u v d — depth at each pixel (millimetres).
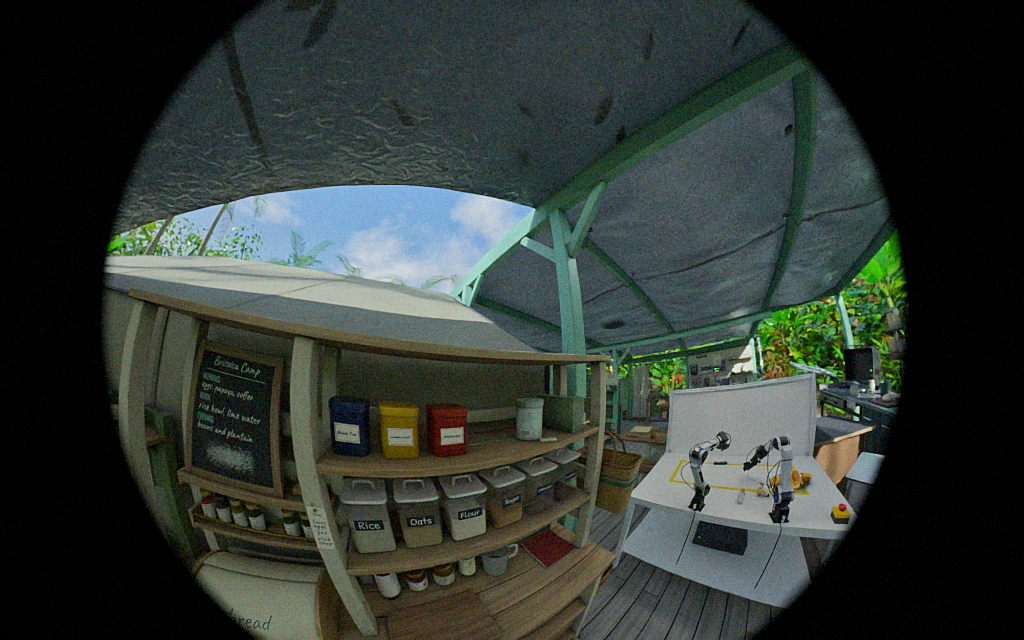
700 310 2046
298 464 169
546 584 284
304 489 157
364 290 1521
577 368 903
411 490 340
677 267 1475
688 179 707
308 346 240
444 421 402
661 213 1054
